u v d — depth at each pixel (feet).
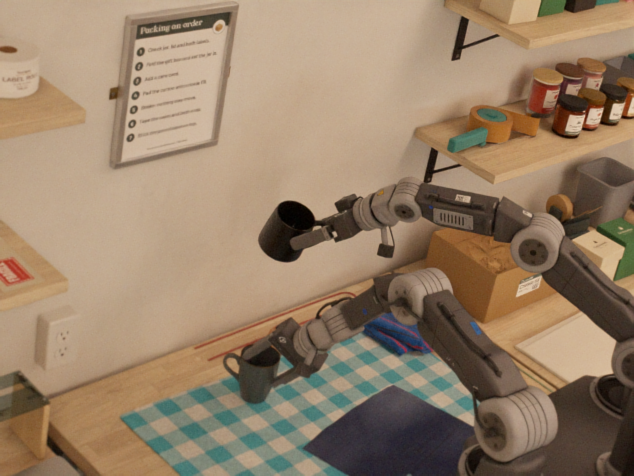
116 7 7.353
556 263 7.591
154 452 8.011
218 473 7.944
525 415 6.727
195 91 8.055
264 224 9.192
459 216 7.663
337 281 10.173
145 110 7.815
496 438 6.759
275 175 9.044
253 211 9.039
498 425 6.733
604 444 7.444
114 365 8.674
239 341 9.239
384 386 9.092
